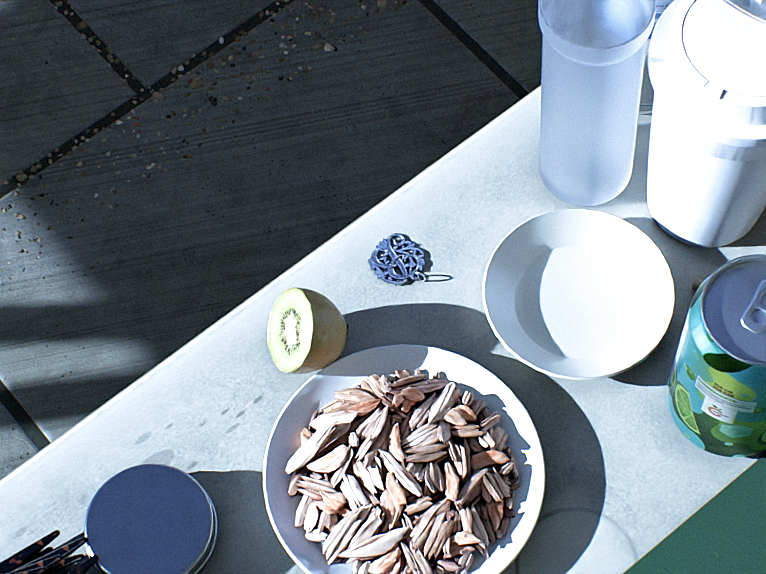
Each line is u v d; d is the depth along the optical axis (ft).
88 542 3.044
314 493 3.102
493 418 3.152
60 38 6.447
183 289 5.990
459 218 3.385
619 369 3.184
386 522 3.060
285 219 6.101
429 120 6.267
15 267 6.039
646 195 3.399
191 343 3.283
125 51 6.413
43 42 6.441
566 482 3.147
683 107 2.936
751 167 3.038
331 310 3.178
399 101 6.304
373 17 6.466
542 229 3.326
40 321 5.947
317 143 6.233
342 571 3.056
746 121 2.910
